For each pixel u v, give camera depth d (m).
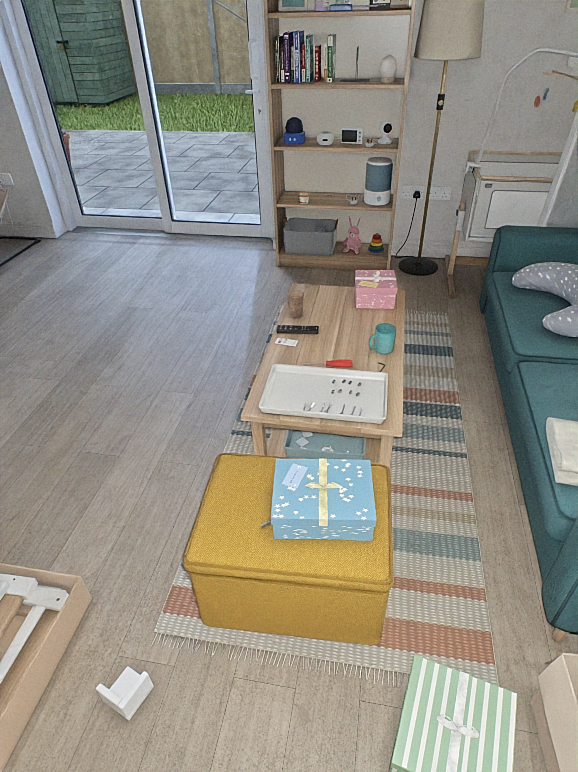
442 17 2.546
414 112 3.120
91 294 3.317
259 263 3.633
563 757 1.127
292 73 2.930
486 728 1.161
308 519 1.279
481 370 2.570
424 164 3.291
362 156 3.304
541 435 1.596
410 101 3.088
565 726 1.140
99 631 1.563
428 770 1.101
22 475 2.079
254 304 3.162
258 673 1.457
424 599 1.615
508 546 1.766
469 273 3.431
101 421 2.331
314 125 3.241
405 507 1.901
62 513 1.922
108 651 1.515
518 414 1.791
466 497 1.932
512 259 2.501
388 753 1.298
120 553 1.779
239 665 1.475
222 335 2.887
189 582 1.681
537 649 1.491
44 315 3.114
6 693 1.391
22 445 2.218
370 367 1.907
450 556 1.735
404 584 1.657
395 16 2.827
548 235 2.422
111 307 3.174
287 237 3.454
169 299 3.239
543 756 1.282
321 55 3.002
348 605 1.333
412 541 1.785
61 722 1.370
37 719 1.377
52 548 1.802
